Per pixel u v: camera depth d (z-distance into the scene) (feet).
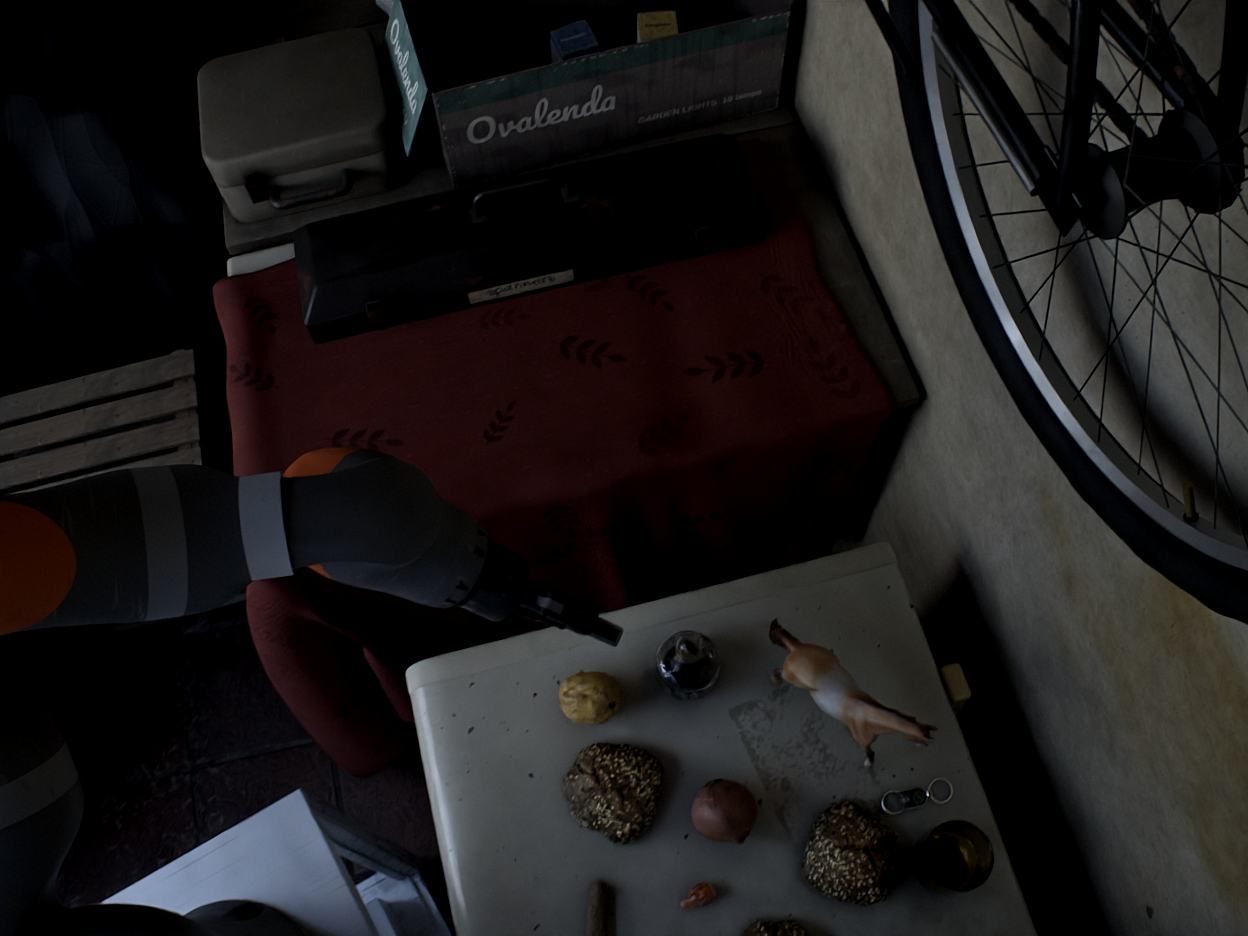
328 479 3.096
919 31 2.882
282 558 3.011
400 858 5.928
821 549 6.117
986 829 4.020
